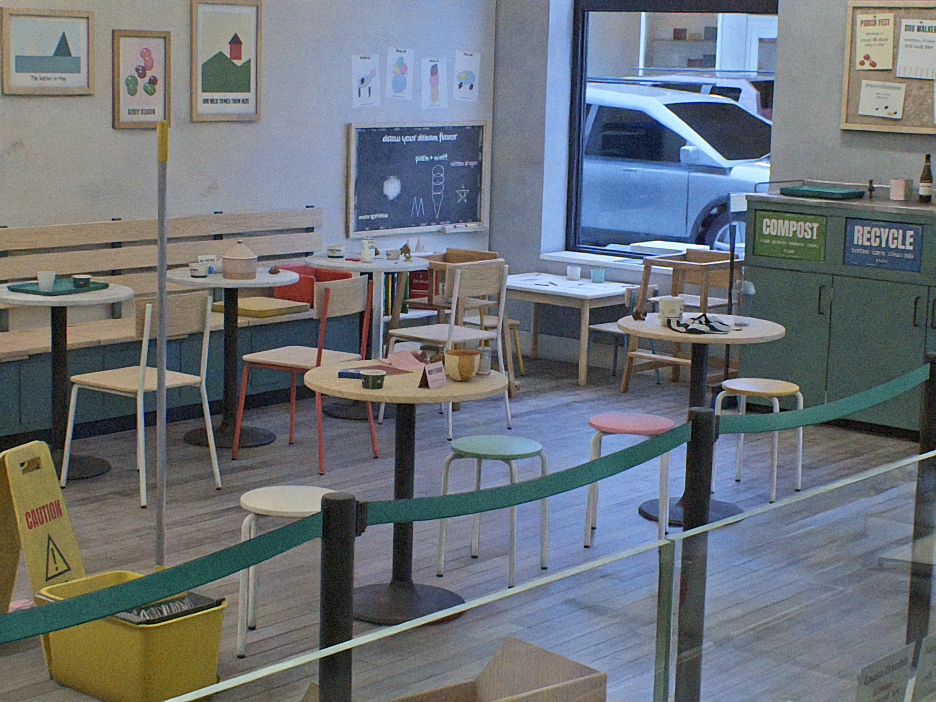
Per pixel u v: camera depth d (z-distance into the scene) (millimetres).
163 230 4813
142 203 8867
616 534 6869
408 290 10042
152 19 8772
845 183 9326
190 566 3091
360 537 6723
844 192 9149
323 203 9815
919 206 8631
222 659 5355
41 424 8018
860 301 8759
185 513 6991
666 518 6876
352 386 5589
